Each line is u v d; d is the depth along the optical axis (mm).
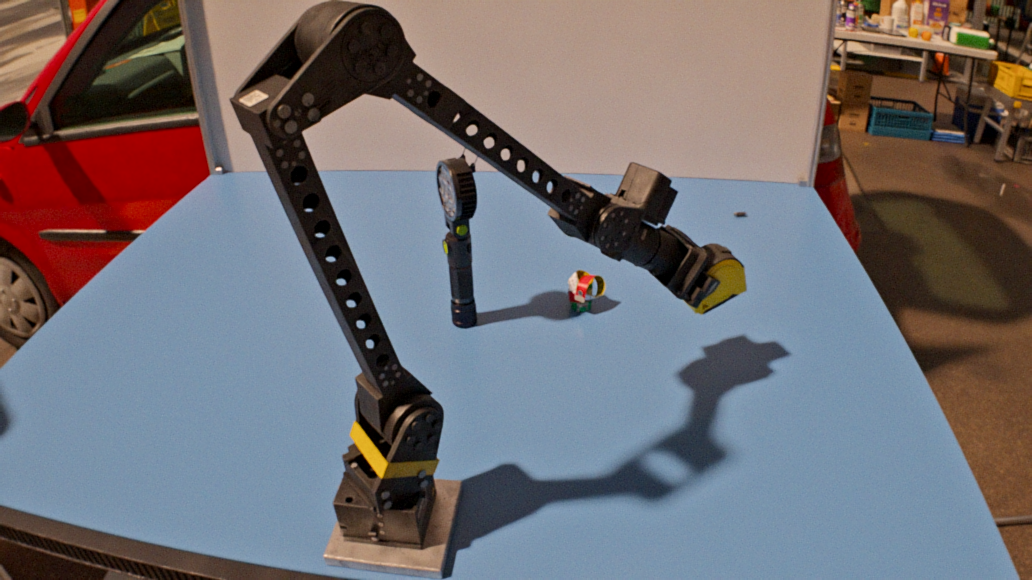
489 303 1236
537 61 1604
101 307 1261
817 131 1580
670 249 895
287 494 857
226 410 999
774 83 1554
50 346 1147
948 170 3937
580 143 1700
